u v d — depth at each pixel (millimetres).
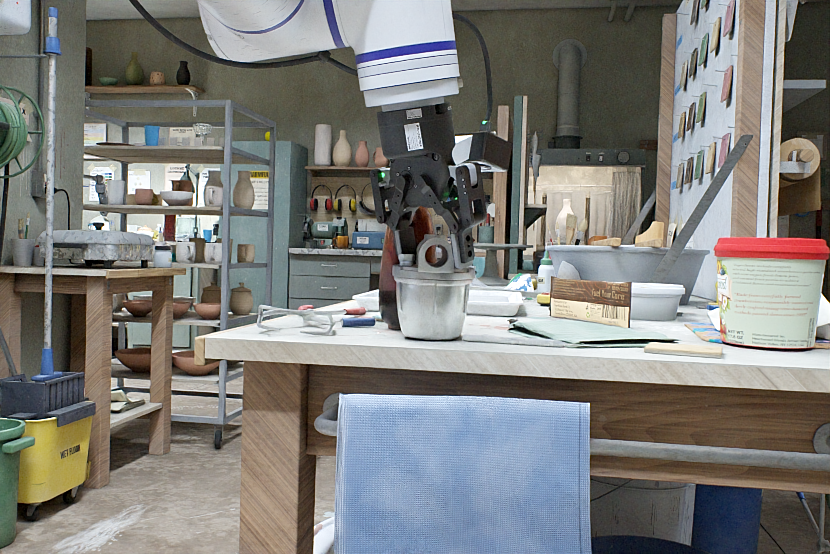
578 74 5327
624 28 5422
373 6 685
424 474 661
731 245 795
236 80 5921
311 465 815
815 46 5212
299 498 776
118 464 2956
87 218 6159
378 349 723
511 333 877
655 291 1104
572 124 5317
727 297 807
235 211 3321
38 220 2980
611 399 738
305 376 783
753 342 784
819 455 626
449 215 738
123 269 2716
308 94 5826
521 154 2940
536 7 5492
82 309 3151
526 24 5538
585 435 646
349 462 674
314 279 5339
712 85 1764
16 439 2137
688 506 1663
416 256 820
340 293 5309
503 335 852
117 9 5823
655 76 5393
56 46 2382
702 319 1171
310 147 5832
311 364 789
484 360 707
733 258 795
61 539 2193
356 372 781
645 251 1444
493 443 657
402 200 776
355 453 675
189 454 3128
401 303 777
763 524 2490
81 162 3246
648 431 733
